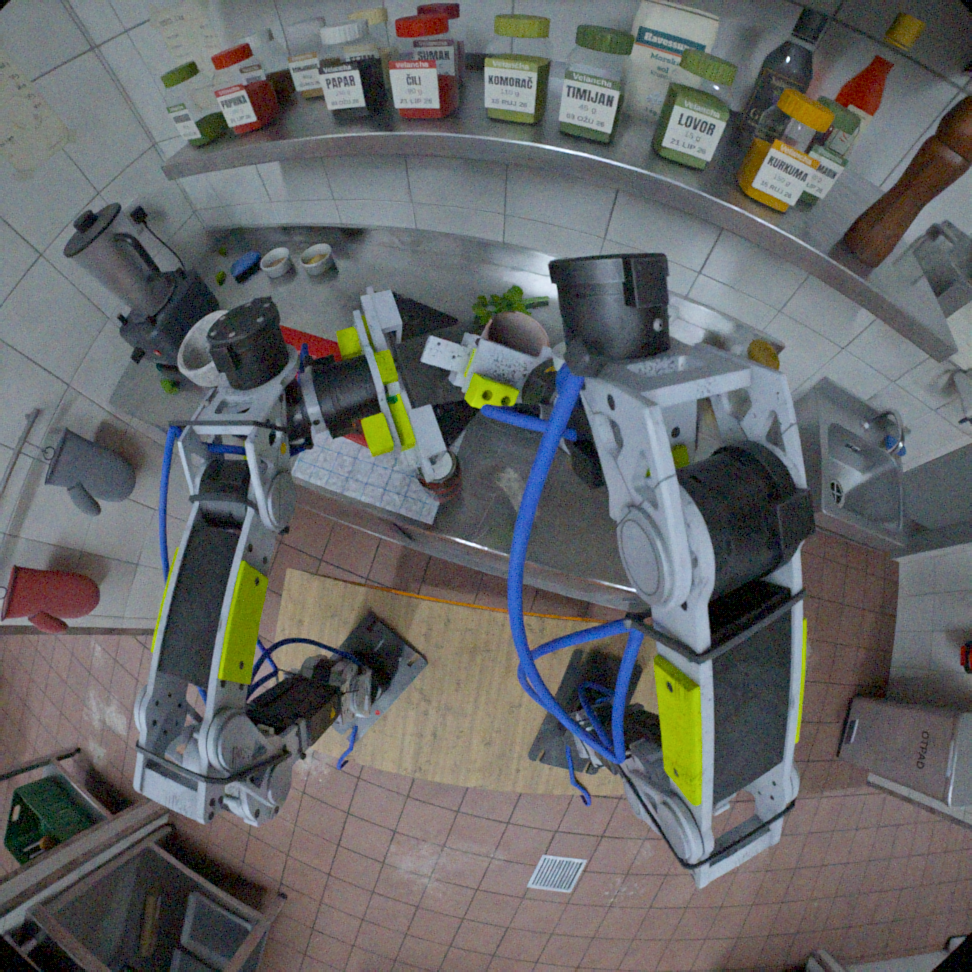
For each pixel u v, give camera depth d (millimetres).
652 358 170
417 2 289
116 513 832
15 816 839
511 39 331
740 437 163
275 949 809
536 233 709
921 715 771
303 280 803
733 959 762
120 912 639
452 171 606
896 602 1332
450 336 739
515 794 1173
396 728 555
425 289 780
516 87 254
